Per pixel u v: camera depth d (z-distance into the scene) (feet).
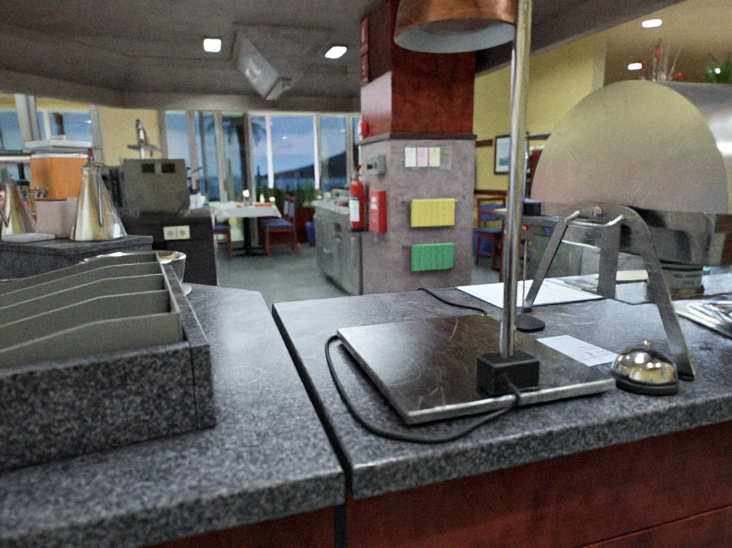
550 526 2.087
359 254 13.773
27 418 1.640
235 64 15.863
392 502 1.826
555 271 10.029
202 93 17.115
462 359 2.379
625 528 2.227
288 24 12.603
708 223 2.196
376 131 11.887
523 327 2.994
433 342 2.626
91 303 2.126
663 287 2.359
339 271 16.148
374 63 11.661
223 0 10.815
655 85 2.367
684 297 2.764
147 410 1.802
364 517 1.802
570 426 1.890
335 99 18.511
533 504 2.035
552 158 3.114
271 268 21.256
